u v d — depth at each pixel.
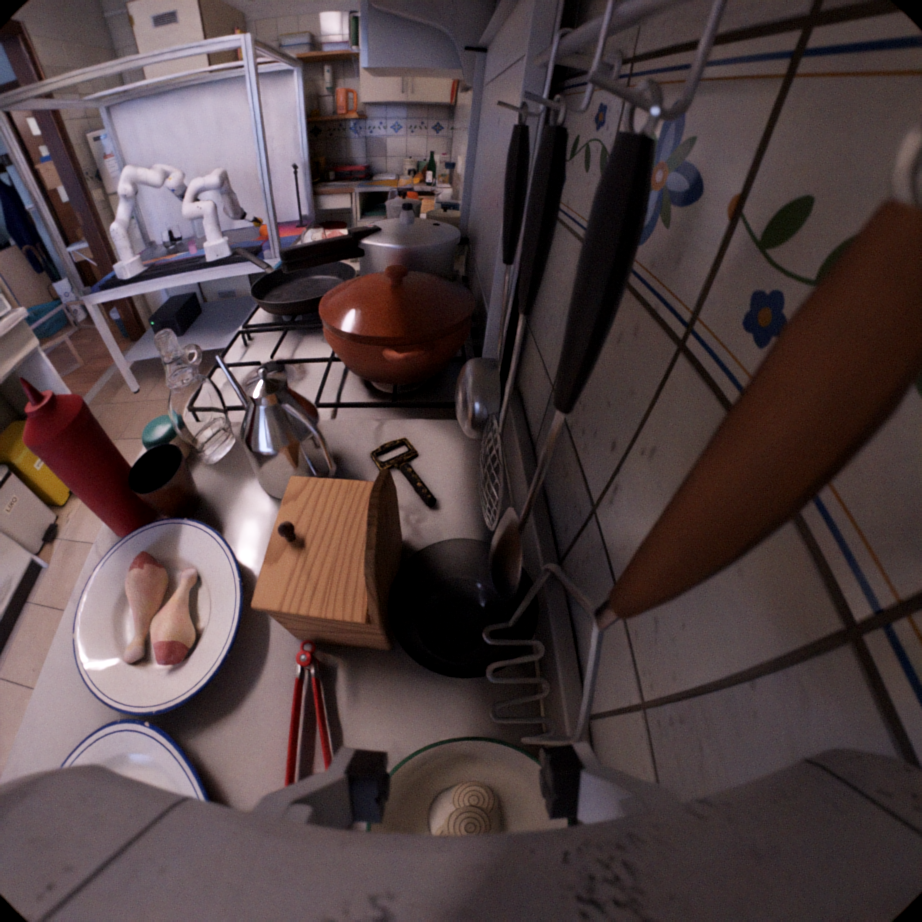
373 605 0.255
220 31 1.172
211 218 1.299
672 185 0.153
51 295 2.525
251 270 1.505
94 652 0.257
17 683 0.776
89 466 0.292
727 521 0.053
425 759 0.241
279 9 1.324
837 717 0.071
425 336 0.504
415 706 0.305
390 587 0.323
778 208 0.094
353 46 1.456
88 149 1.350
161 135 1.358
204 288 2.268
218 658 0.279
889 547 0.066
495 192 0.491
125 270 1.318
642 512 0.212
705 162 0.125
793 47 0.066
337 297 0.538
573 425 0.327
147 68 1.119
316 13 1.379
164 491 0.349
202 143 1.467
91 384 1.935
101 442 0.306
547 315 0.387
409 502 0.456
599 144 0.222
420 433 0.534
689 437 0.167
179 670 0.273
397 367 0.536
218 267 1.444
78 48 1.033
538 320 0.421
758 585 0.117
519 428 0.467
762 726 0.099
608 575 0.253
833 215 0.074
